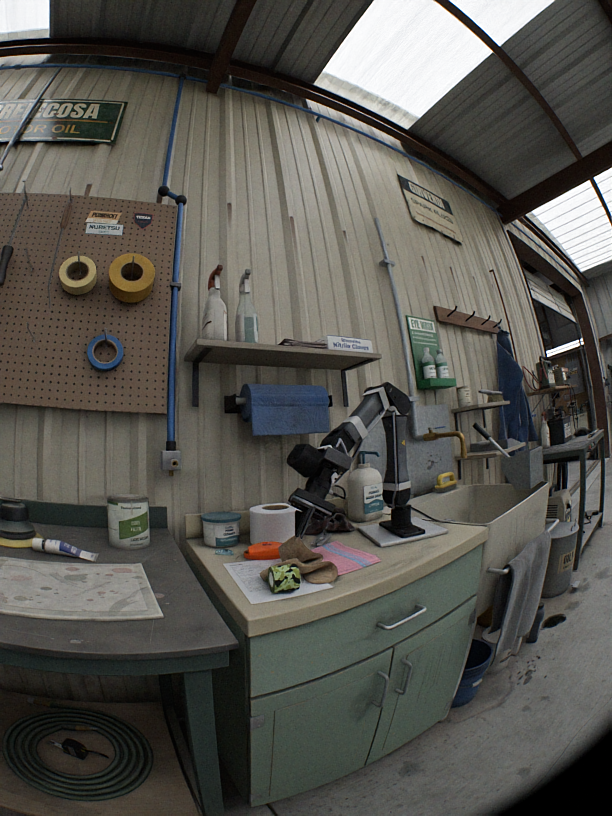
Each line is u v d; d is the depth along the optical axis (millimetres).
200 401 1110
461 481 1412
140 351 1030
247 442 1125
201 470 1043
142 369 1016
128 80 1458
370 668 443
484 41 992
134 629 319
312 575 565
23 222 1011
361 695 412
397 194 1899
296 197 1559
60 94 1316
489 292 2022
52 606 329
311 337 1335
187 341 1162
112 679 698
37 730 341
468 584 579
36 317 946
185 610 389
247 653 413
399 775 248
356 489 1025
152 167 1339
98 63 1477
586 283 3827
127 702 670
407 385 1436
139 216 1167
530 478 822
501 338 1736
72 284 951
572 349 4248
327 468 719
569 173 1687
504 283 2144
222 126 1553
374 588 494
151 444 1014
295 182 1596
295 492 699
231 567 666
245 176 1493
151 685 719
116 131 1308
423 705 426
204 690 285
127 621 338
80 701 555
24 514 612
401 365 1464
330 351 1072
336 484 737
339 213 1596
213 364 1168
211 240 1317
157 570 551
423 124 2607
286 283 1373
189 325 1181
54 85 1324
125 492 949
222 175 1433
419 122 2598
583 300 3688
